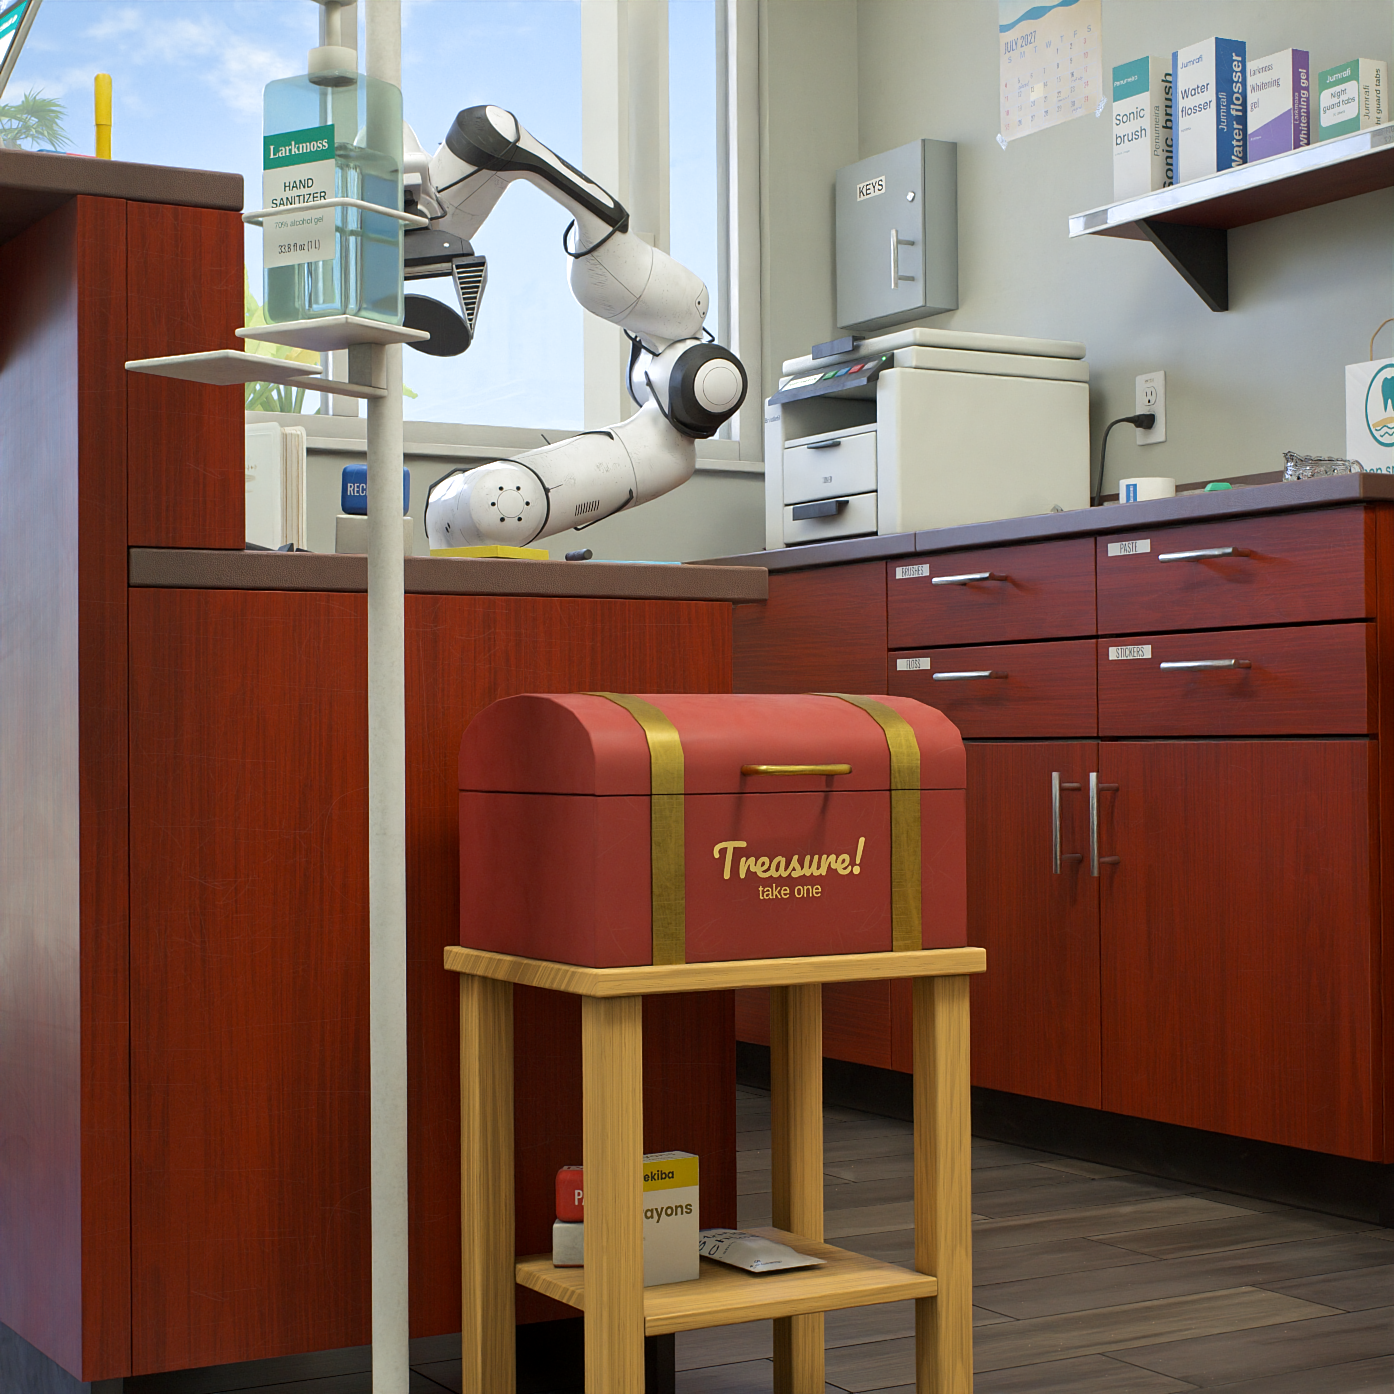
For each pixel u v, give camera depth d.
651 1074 2.241
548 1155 2.189
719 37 4.757
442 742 2.147
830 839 2.007
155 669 2.024
